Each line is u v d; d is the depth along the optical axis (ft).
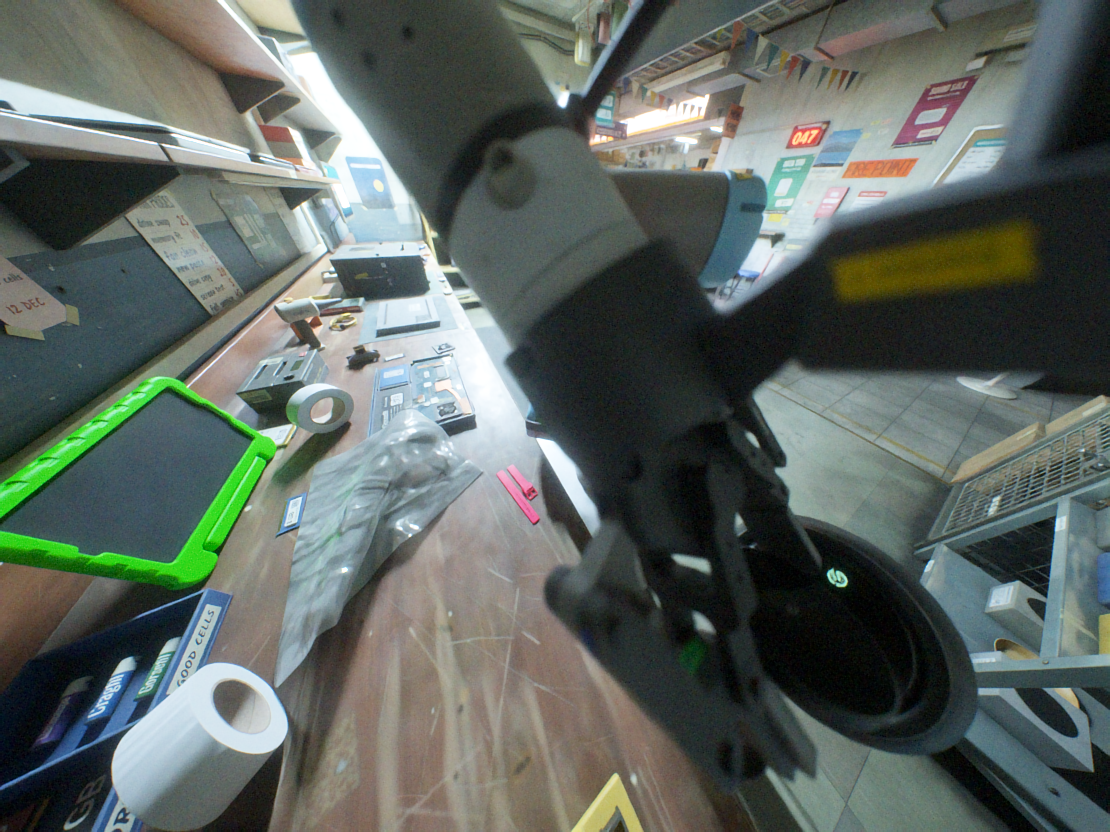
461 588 1.120
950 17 5.498
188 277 2.061
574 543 1.281
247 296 2.611
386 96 0.217
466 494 1.476
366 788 0.729
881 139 7.783
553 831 0.685
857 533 3.640
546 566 1.197
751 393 0.186
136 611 1.018
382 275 4.092
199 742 0.605
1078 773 1.812
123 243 1.672
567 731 0.821
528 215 0.204
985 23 5.968
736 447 0.282
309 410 1.652
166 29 2.425
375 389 2.164
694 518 0.244
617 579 0.207
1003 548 3.040
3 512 0.732
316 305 2.579
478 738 0.805
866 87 7.763
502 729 0.821
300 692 0.869
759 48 6.175
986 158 6.395
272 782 0.730
